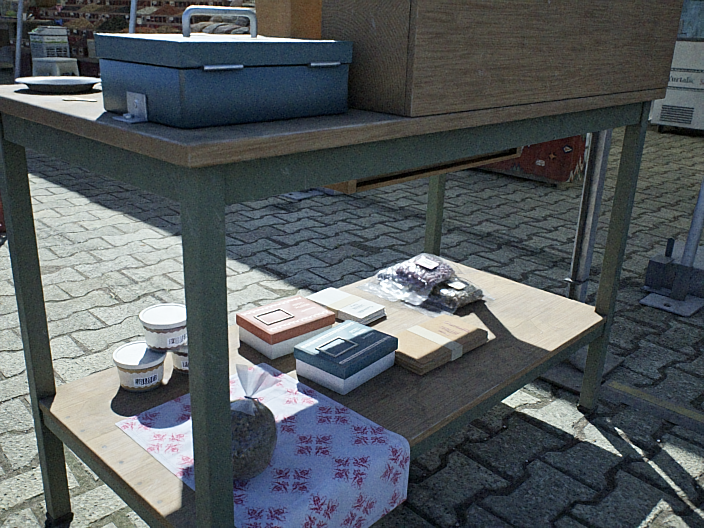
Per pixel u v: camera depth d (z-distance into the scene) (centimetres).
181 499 95.7
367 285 174.8
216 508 82.2
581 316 160.8
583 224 179.1
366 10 87.6
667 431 165.1
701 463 152.7
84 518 129.6
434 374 132.0
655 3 130.4
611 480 146.6
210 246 71.3
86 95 97.2
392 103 88.0
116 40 76.4
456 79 91.2
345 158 83.3
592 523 133.4
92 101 90.6
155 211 330.4
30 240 110.3
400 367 134.2
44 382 118.5
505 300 168.5
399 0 83.6
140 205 339.5
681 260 241.1
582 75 116.6
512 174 422.1
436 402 122.3
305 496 96.6
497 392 130.4
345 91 86.6
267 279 251.0
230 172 71.3
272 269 261.1
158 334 121.5
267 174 75.0
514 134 110.4
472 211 351.4
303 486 98.8
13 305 220.9
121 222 311.7
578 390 179.1
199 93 71.3
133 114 75.9
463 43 90.3
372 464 104.7
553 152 395.5
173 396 121.2
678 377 190.2
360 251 284.2
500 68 98.1
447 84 90.1
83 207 332.6
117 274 250.0
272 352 134.7
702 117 605.1
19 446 150.3
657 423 167.7
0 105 94.6
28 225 109.4
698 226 236.3
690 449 157.7
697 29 670.8
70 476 141.2
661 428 166.3
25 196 107.9
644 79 135.9
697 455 155.6
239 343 141.6
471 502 138.4
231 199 72.3
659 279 249.1
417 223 326.4
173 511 93.3
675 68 611.6
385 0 85.1
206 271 71.8
